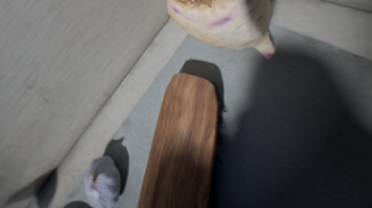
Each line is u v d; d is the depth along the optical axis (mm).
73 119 309
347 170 154
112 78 323
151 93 290
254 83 219
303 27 219
